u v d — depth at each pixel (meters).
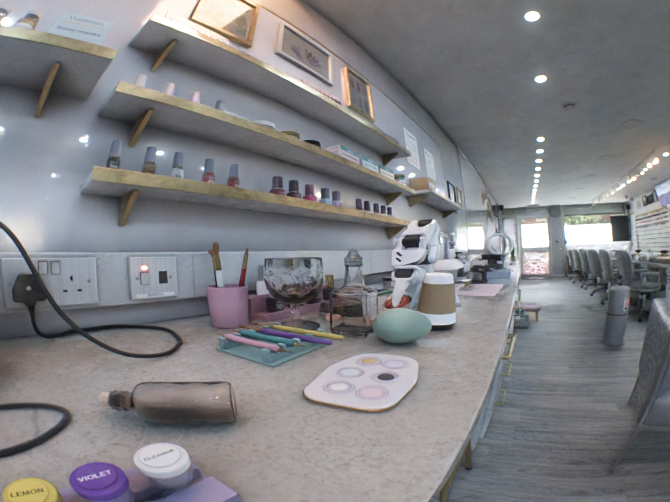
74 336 0.334
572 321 2.539
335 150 0.873
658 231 3.846
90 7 0.296
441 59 1.391
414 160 1.655
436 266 1.067
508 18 0.891
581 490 0.409
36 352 0.242
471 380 0.232
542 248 7.047
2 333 0.260
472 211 3.329
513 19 0.889
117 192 0.410
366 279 1.113
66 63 0.250
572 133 2.216
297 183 0.732
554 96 1.604
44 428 0.109
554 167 3.445
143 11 0.396
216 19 0.557
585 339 1.925
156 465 0.078
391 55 1.396
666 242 3.459
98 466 0.066
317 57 0.927
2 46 0.151
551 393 1.199
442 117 2.265
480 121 2.272
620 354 1.431
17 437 0.086
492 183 4.710
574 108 1.714
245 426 0.169
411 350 0.338
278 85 0.670
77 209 0.382
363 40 1.254
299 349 0.342
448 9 0.915
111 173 0.344
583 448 0.643
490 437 0.927
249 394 0.224
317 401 0.208
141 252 0.435
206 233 0.592
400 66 1.515
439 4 0.886
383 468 0.119
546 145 2.658
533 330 2.470
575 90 1.442
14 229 0.295
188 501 0.074
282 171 0.781
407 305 0.512
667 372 0.441
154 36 0.392
